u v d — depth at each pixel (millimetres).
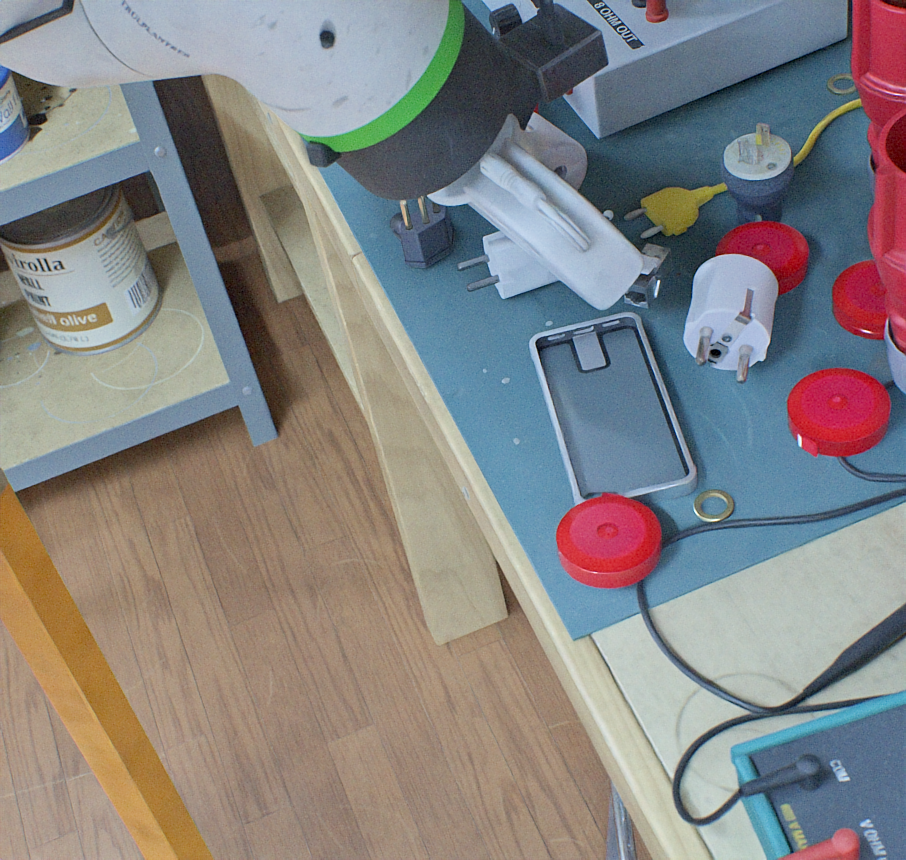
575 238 821
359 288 1039
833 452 847
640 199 1008
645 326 937
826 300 926
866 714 716
